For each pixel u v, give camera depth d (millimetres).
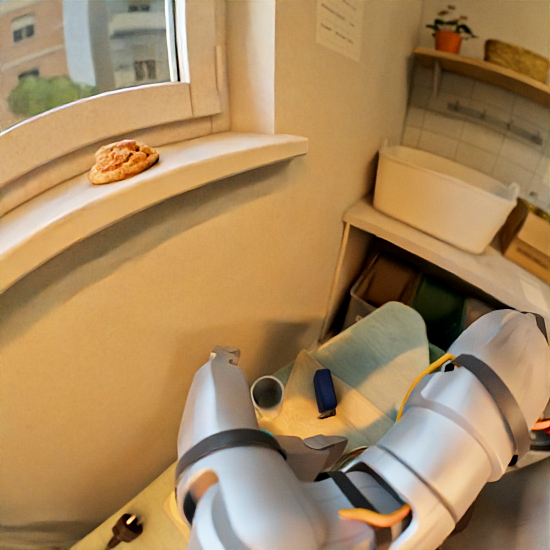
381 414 289
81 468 258
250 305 535
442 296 1085
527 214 468
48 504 175
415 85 762
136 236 242
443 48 503
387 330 410
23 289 142
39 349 170
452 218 565
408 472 61
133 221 231
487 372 72
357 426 279
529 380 65
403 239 636
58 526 189
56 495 198
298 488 64
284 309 713
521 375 67
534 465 95
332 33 310
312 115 395
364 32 372
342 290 1183
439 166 757
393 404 301
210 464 69
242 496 54
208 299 404
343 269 1003
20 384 148
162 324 335
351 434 270
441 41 491
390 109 697
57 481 204
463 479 50
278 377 341
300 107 359
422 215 634
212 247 357
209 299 406
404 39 534
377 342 390
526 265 525
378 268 1328
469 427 62
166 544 141
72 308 200
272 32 236
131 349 299
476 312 973
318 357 369
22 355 150
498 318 100
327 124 447
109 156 171
